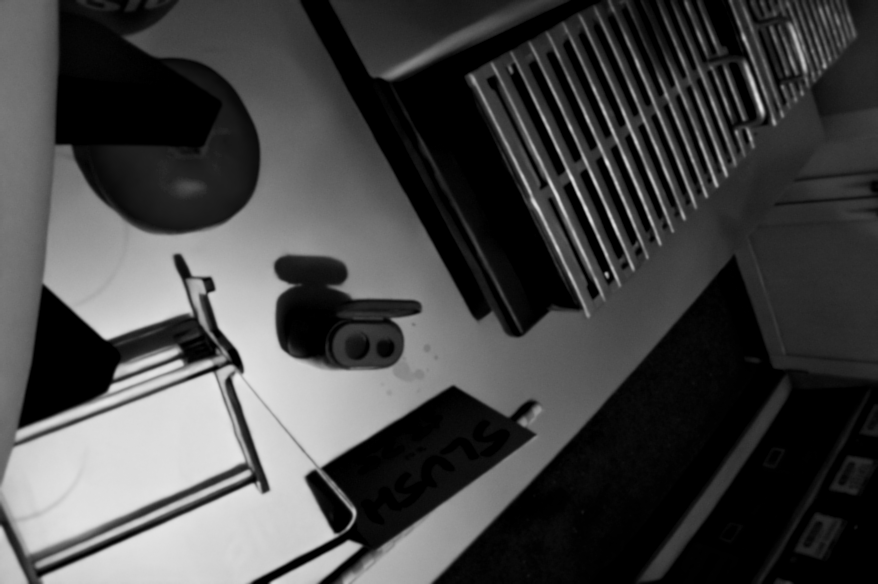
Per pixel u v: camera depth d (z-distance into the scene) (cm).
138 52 5.5
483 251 30.1
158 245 25.6
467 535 33.9
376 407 31.0
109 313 24.5
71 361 5.8
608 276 30.4
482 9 20.7
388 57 26.0
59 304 6.5
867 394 161.2
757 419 173.6
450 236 33.2
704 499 160.3
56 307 6.4
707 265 45.3
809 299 156.4
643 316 41.4
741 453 169.5
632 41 30.9
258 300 27.9
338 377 29.9
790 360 171.4
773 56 38.5
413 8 23.1
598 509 153.7
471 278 34.0
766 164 50.0
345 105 30.0
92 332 6.4
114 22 21.9
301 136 28.9
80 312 23.9
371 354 25.9
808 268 151.7
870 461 143.6
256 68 27.7
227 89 22.1
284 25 28.3
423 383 32.4
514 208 28.3
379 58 26.5
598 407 39.2
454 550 33.5
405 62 25.5
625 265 30.7
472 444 29.1
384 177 31.2
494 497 34.9
